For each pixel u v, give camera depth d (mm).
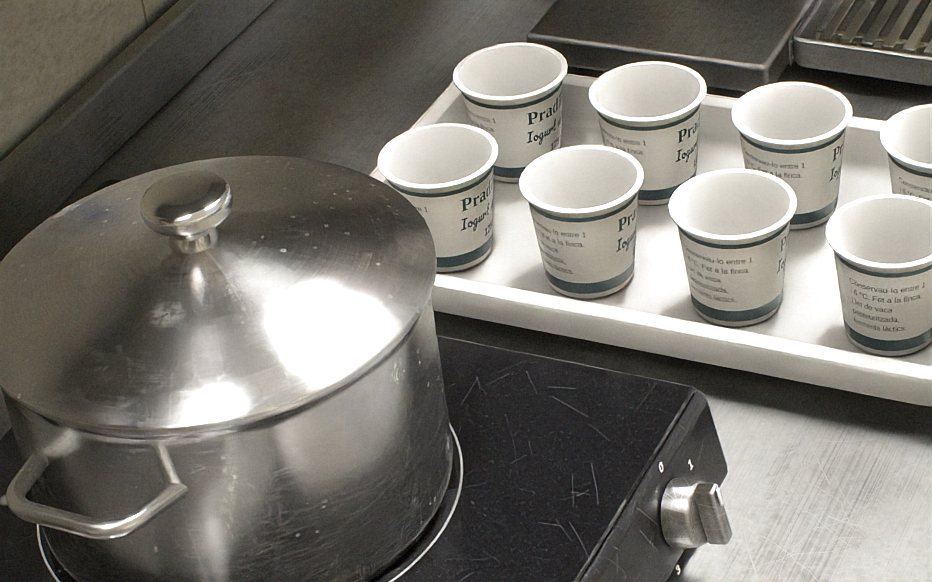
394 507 994
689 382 1204
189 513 948
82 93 1433
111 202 1033
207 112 1495
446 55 1521
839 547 1087
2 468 1102
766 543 1095
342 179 1037
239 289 954
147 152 1462
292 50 1551
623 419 1081
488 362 1129
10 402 973
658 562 1054
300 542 968
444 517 1037
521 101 1331
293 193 1015
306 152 1439
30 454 982
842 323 1226
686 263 1226
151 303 953
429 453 1010
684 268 1284
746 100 1299
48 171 1399
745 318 1227
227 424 915
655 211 1335
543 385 1109
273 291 953
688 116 1303
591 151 1273
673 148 1310
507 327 1262
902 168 1237
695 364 1216
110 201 1035
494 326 1264
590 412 1088
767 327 1231
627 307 1260
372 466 971
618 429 1075
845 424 1161
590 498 1037
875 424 1159
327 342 937
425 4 1585
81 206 1044
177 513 949
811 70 1454
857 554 1081
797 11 1459
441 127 1309
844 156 1347
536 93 1328
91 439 936
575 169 1279
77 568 1006
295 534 964
